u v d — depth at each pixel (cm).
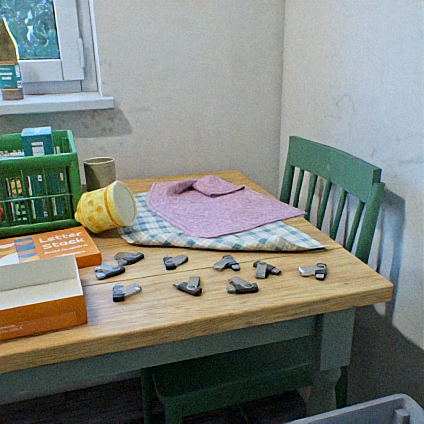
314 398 88.3
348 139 112.4
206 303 71.9
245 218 104.3
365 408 67.7
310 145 115.8
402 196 95.9
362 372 119.0
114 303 72.5
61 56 137.7
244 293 74.5
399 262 99.4
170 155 141.9
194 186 123.5
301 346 106.8
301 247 86.8
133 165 139.8
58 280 79.0
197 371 99.5
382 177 101.5
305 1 124.2
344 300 74.3
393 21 92.2
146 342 66.7
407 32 88.8
